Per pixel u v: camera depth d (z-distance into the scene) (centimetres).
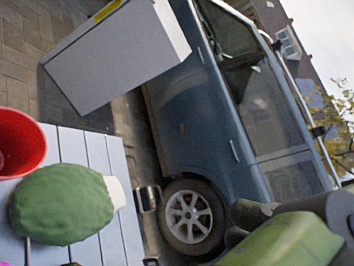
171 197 182.3
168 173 189.0
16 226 32.3
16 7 137.7
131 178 177.9
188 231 173.2
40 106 126.2
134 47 120.1
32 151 33.9
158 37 115.1
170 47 116.5
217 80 179.4
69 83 139.3
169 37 114.8
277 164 158.8
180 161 182.0
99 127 165.3
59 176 40.8
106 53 124.8
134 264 53.3
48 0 166.2
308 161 231.8
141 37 116.7
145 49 119.5
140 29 114.8
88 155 52.9
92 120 161.1
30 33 139.3
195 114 180.9
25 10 143.0
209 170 168.5
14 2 137.9
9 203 34.7
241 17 200.6
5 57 118.6
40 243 36.5
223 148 167.5
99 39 121.6
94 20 116.9
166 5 138.5
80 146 51.5
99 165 54.8
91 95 140.6
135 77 128.7
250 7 453.3
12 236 33.5
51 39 153.6
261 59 185.7
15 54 124.4
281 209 5.5
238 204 9.7
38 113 123.4
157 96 204.1
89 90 139.0
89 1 220.1
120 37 118.8
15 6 137.3
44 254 36.5
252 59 184.8
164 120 196.4
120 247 51.3
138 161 195.7
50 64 135.2
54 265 37.3
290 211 5.1
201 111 179.4
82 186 43.8
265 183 157.1
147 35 115.7
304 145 162.5
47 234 34.2
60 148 46.6
